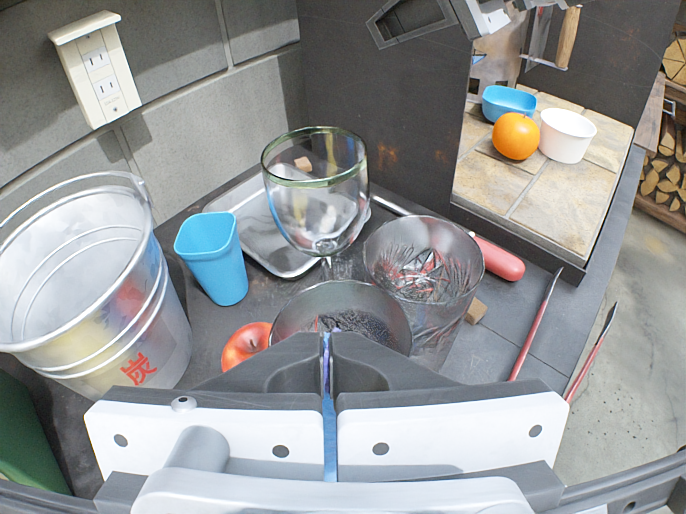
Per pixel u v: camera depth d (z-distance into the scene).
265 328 0.339
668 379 1.077
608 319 0.387
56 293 0.346
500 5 0.145
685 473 0.054
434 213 0.528
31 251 0.313
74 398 0.351
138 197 0.308
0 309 0.266
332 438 0.170
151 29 0.397
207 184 0.598
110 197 0.333
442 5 0.133
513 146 0.503
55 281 0.344
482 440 0.059
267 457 0.057
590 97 0.670
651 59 0.532
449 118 0.418
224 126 0.567
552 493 0.053
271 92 0.603
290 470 0.057
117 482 0.053
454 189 0.493
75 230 0.345
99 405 0.056
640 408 1.025
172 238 0.522
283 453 0.057
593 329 1.260
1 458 0.209
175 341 0.344
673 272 1.412
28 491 0.051
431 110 0.428
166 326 0.323
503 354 0.372
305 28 0.476
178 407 0.057
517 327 0.393
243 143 0.614
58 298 0.349
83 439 0.319
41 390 0.355
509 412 0.058
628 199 0.540
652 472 0.058
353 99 0.503
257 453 0.056
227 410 0.059
